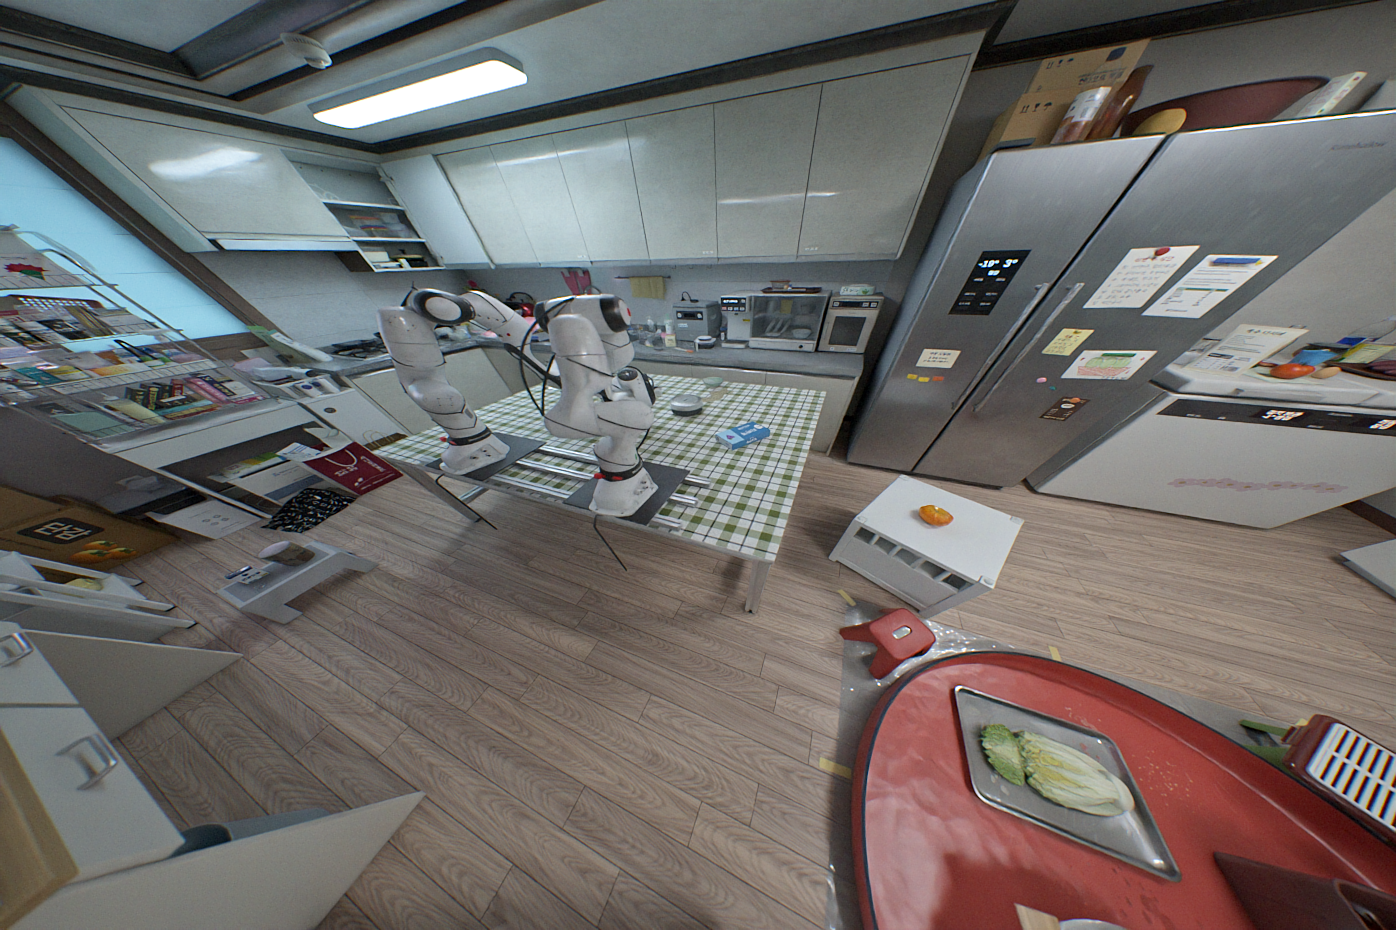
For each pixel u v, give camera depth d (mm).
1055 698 968
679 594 1300
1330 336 1387
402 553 1521
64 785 472
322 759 891
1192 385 1160
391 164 1889
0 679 600
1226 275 921
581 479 1026
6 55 997
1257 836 734
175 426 1474
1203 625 1144
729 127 1316
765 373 1815
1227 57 1013
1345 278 1259
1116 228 922
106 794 485
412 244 2353
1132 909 658
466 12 890
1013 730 904
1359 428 1099
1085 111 921
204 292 1681
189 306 1654
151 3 889
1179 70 1055
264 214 1603
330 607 1289
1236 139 758
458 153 1751
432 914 674
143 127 1293
